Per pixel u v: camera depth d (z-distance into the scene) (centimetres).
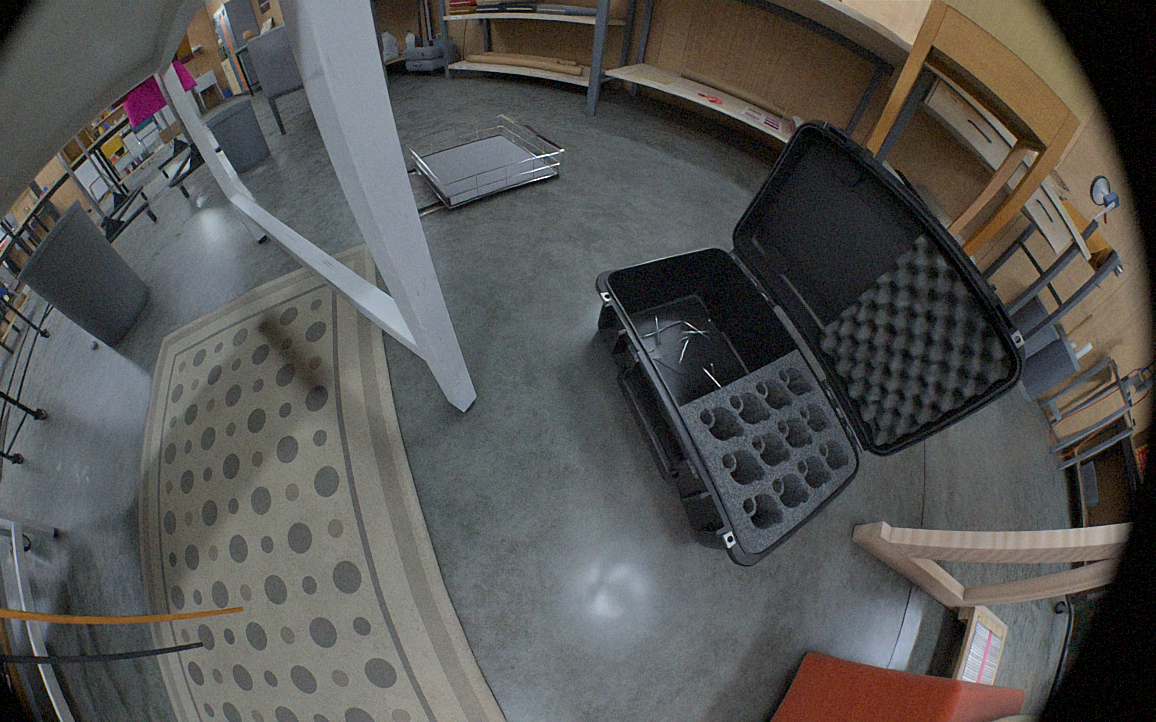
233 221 97.9
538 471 55.8
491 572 46.8
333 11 9.0
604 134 125.8
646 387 54.2
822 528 47.6
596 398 62.9
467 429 59.3
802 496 38.4
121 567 30.9
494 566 47.3
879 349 35.6
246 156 119.1
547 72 152.7
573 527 50.9
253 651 32.2
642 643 40.1
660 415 49.7
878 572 39.7
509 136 121.0
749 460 42.3
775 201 51.1
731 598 42.9
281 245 56.9
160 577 33.9
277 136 149.5
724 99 115.0
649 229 89.9
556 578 46.5
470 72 193.2
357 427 57.8
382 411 59.8
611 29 140.1
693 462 41.2
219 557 40.7
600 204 95.1
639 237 87.6
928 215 21.6
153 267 87.8
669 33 125.3
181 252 90.8
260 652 32.6
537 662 38.9
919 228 26.0
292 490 50.4
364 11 10.3
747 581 44.2
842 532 46.4
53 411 45.4
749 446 41.6
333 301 73.4
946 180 73.4
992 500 38.3
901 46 31.3
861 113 87.9
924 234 24.2
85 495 36.1
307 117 163.1
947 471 48.7
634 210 94.5
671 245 86.7
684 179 108.3
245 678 28.4
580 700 35.0
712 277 67.1
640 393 57.8
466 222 89.0
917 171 86.0
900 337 31.6
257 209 62.8
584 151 114.8
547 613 43.4
